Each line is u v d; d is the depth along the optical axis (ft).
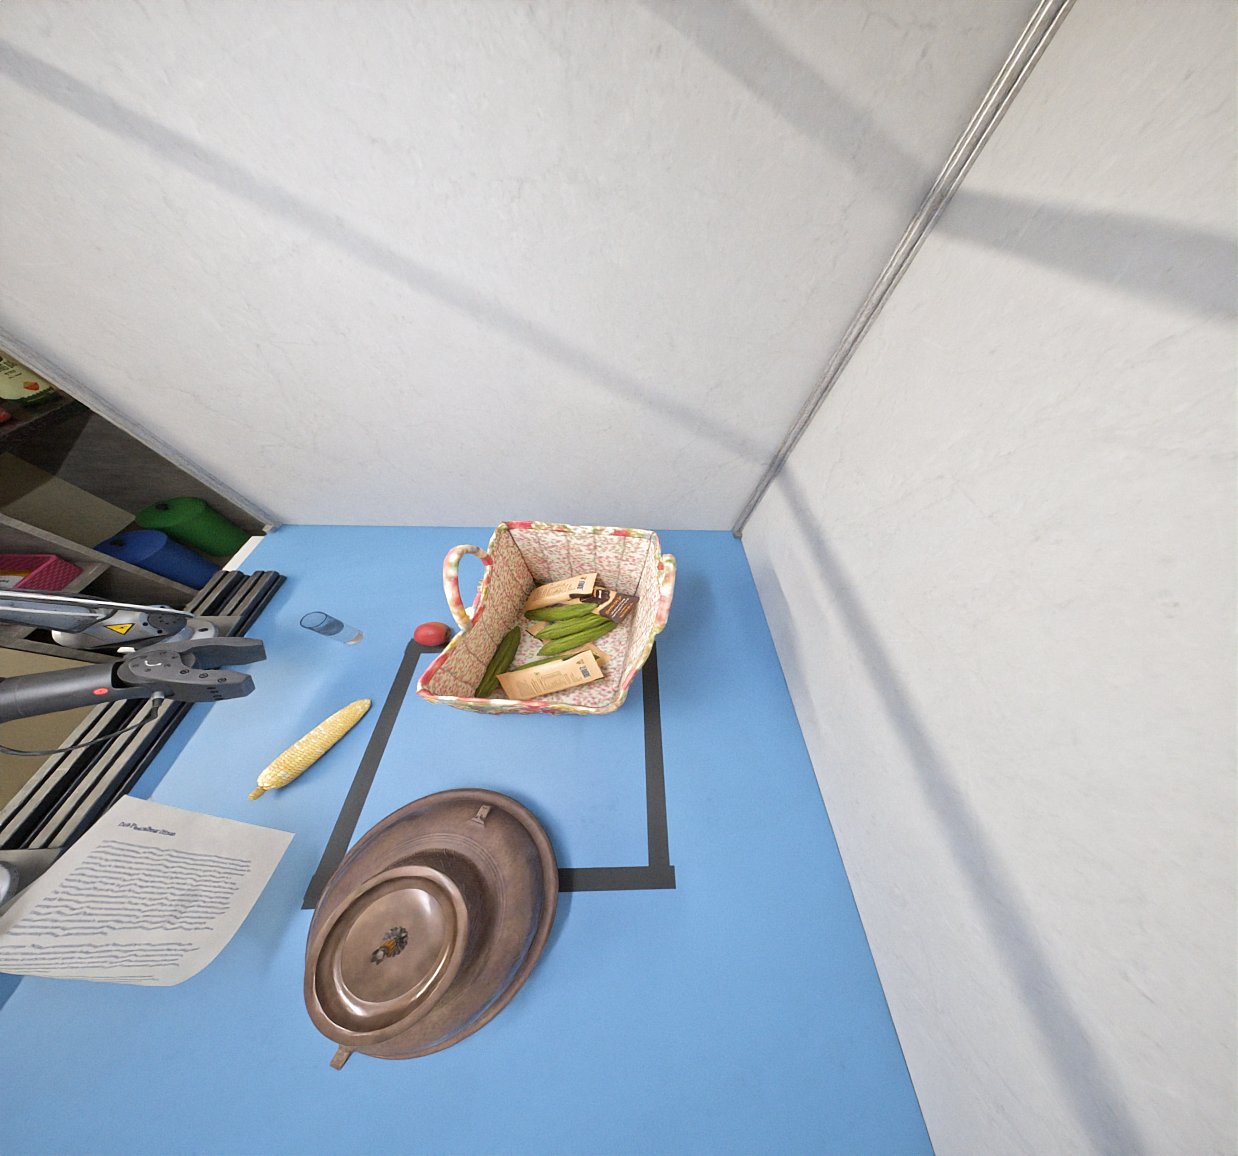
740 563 3.043
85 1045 1.344
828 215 1.349
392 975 1.140
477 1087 1.326
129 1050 1.341
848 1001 1.503
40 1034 1.355
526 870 1.481
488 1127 1.274
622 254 1.444
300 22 0.974
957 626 1.230
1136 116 0.827
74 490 4.991
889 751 1.515
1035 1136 0.989
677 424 2.206
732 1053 1.403
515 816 1.685
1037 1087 0.986
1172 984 0.756
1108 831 0.855
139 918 1.079
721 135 1.168
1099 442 0.881
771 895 1.704
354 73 1.049
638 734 2.135
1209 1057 0.709
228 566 2.781
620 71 1.054
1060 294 0.962
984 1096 1.121
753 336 1.741
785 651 2.403
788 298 1.596
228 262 1.444
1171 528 0.766
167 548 4.662
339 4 0.952
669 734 2.143
